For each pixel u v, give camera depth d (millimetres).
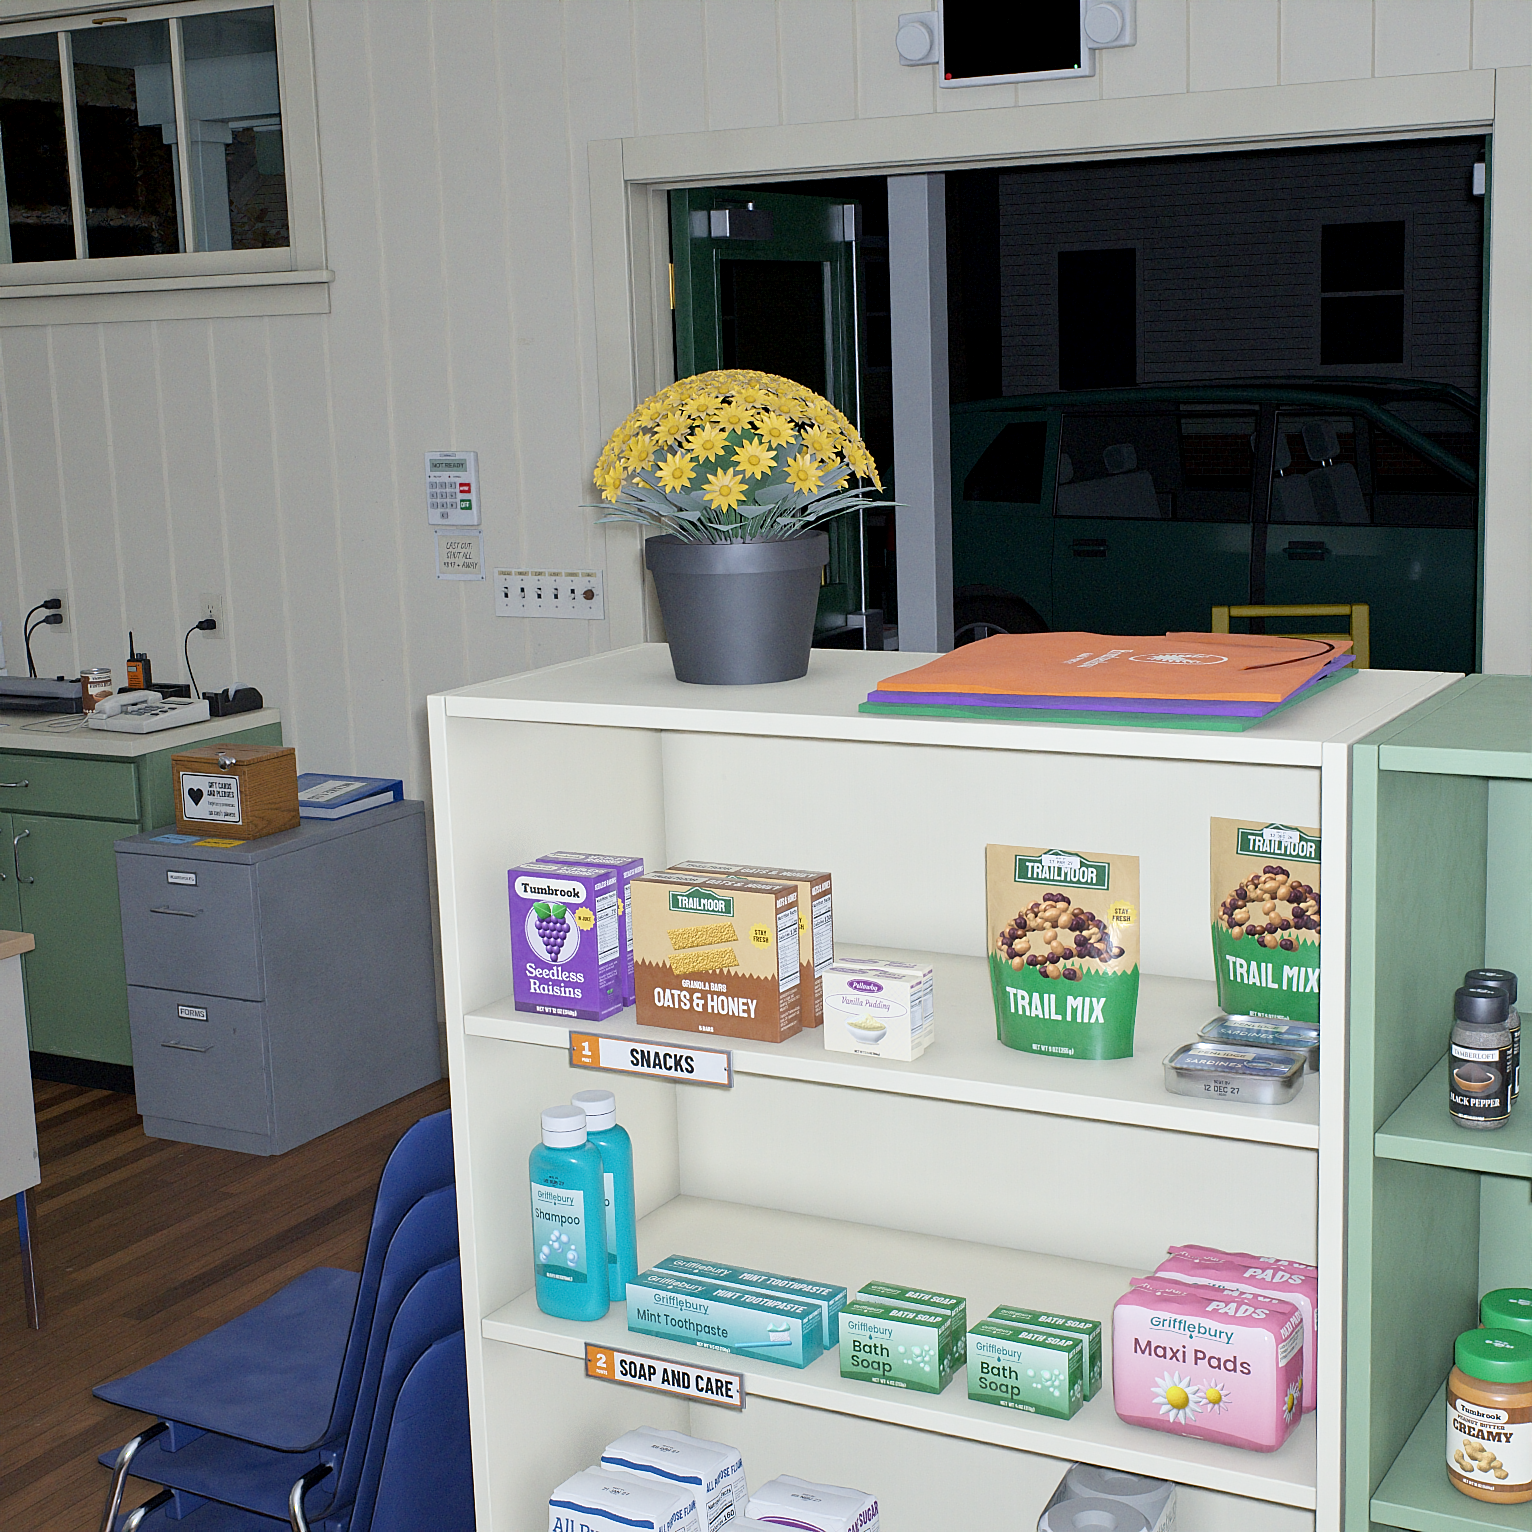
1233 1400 1967
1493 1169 1799
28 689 6030
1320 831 2098
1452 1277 2108
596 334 5341
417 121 5492
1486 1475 1873
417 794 5846
